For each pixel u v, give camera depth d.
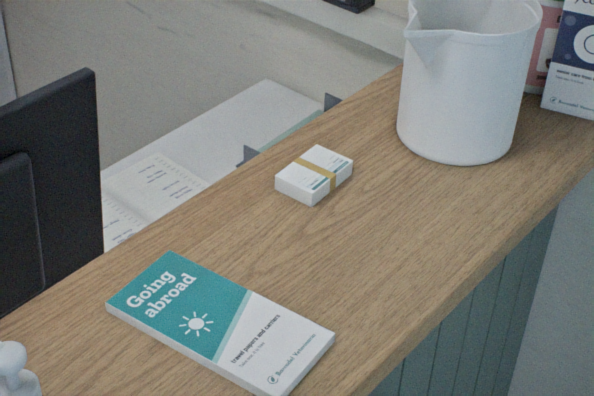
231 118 1.853
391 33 1.673
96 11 2.331
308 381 0.838
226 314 0.886
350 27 1.731
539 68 1.242
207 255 0.972
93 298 0.914
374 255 0.983
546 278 1.760
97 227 1.194
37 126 1.013
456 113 1.076
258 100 1.913
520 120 1.213
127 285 0.913
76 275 0.940
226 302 0.899
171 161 1.697
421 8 1.127
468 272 0.967
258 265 0.963
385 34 1.683
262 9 1.930
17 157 0.996
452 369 1.532
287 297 0.926
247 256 0.974
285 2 1.813
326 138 1.161
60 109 1.029
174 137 1.790
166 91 2.292
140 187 1.630
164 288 0.912
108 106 2.501
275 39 1.946
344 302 0.923
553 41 1.215
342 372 0.848
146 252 0.973
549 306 1.788
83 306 0.904
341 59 1.847
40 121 1.013
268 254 0.977
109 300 0.895
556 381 1.869
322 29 1.843
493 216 1.045
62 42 2.504
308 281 0.946
